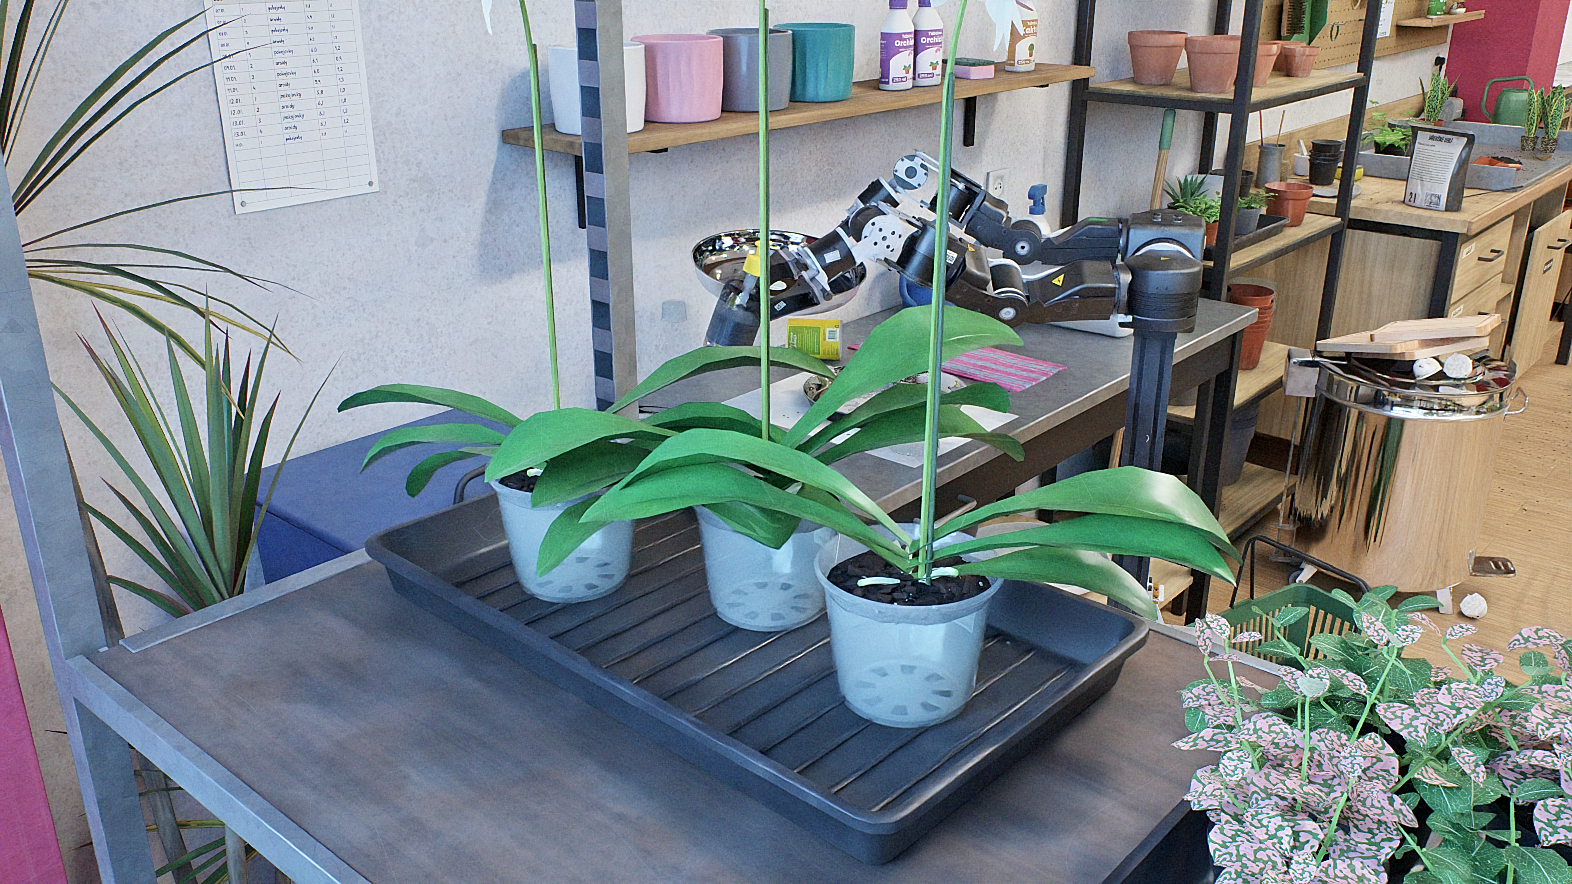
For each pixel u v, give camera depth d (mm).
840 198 2618
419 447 1818
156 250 1272
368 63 1781
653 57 1992
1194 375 2723
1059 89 3147
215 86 1633
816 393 2308
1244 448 3759
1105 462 3470
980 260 1796
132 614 1717
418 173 1880
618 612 999
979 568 845
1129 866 667
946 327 1021
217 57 1623
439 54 1859
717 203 2357
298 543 1640
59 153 1371
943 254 774
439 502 1646
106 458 1642
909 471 1987
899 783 801
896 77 2400
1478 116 5353
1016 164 3082
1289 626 3070
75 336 1579
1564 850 637
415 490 1064
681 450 875
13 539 1582
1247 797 638
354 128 1784
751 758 754
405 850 749
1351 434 3237
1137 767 822
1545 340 5048
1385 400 3155
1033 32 2703
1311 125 4372
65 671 947
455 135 1911
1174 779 811
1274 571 3607
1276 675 922
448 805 787
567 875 729
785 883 723
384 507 1632
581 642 958
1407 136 4241
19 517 918
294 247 1764
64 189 1530
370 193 1830
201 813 1865
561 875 729
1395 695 727
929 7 2438
